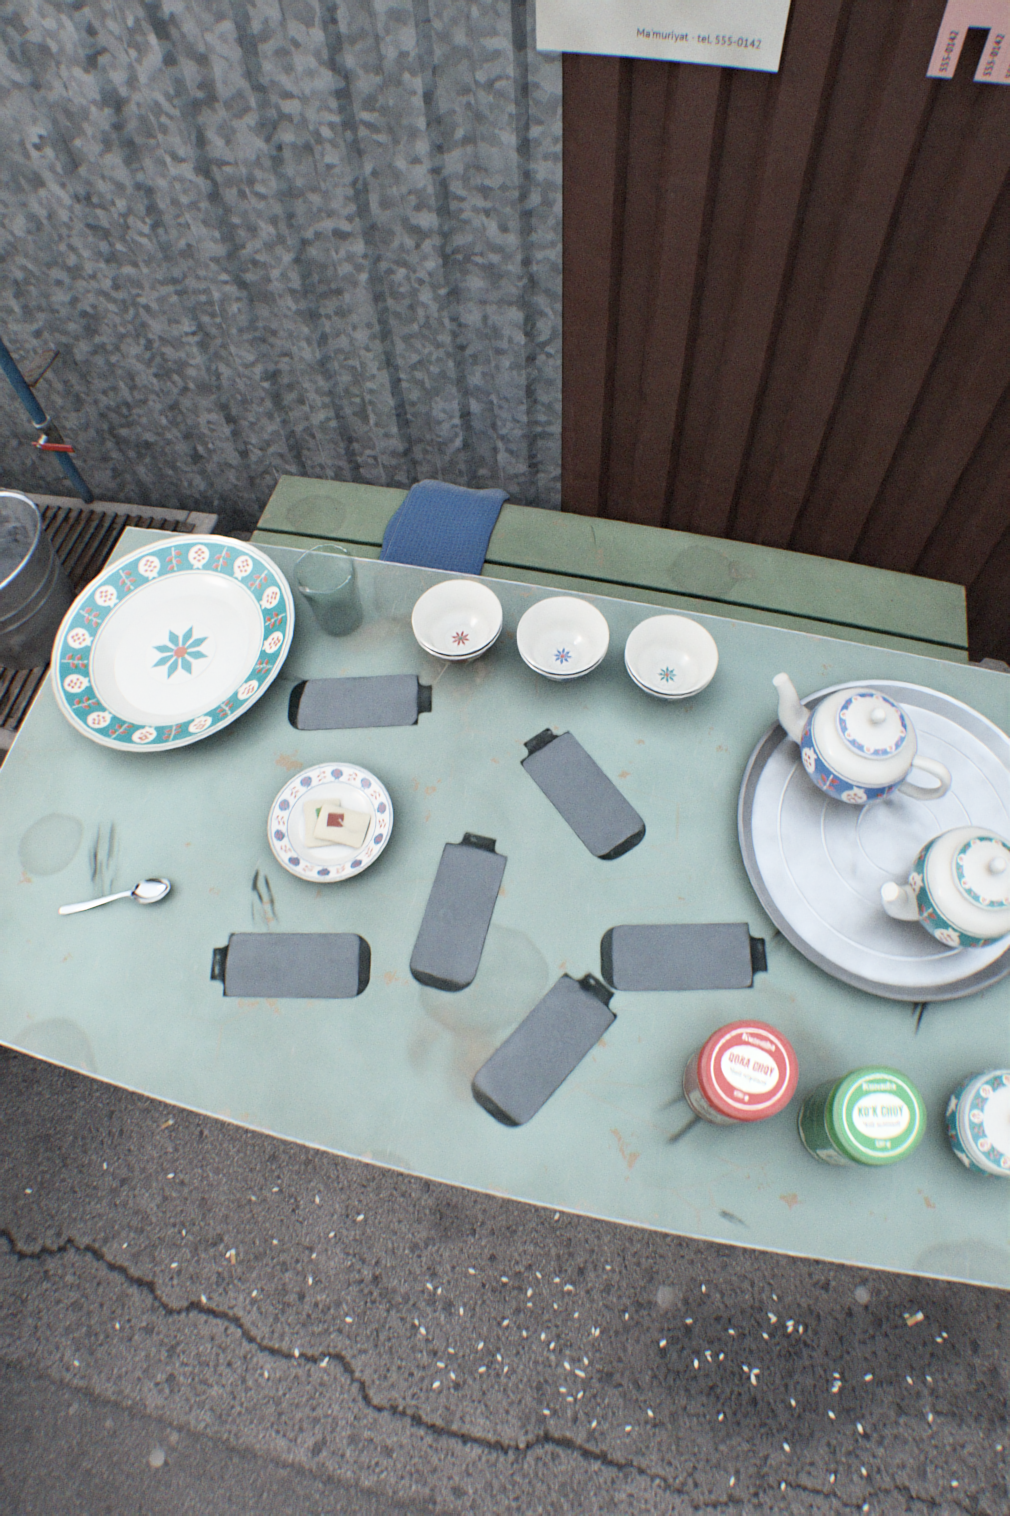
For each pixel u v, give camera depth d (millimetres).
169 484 1951
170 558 1125
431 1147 819
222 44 1015
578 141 1054
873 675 1040
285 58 1035
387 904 935
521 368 1429
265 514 1618
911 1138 687
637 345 1356
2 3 1026
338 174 1165
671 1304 1347
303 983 897
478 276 1302
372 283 1335
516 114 1037
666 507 1663
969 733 994
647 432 1494
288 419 1679
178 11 1000
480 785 994
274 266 1335
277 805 970
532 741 1016
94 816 995
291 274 1344
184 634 1101
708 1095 717
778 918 892
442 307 1349
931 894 826
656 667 1035
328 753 1021
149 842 977
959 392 1257
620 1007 875
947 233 1033
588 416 1494
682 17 883
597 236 1177
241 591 1110
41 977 907
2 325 1581
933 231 1046
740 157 1037
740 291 1207
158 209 1287
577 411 1490
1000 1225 752
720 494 1584
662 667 1035
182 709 1050
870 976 872
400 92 1037
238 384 1621
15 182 1269
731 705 1028
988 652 1785
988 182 959
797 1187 784
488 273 1277
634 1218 780
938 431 1340
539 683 1052
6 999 896
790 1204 777
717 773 989
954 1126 755
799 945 874
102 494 2038
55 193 1267
